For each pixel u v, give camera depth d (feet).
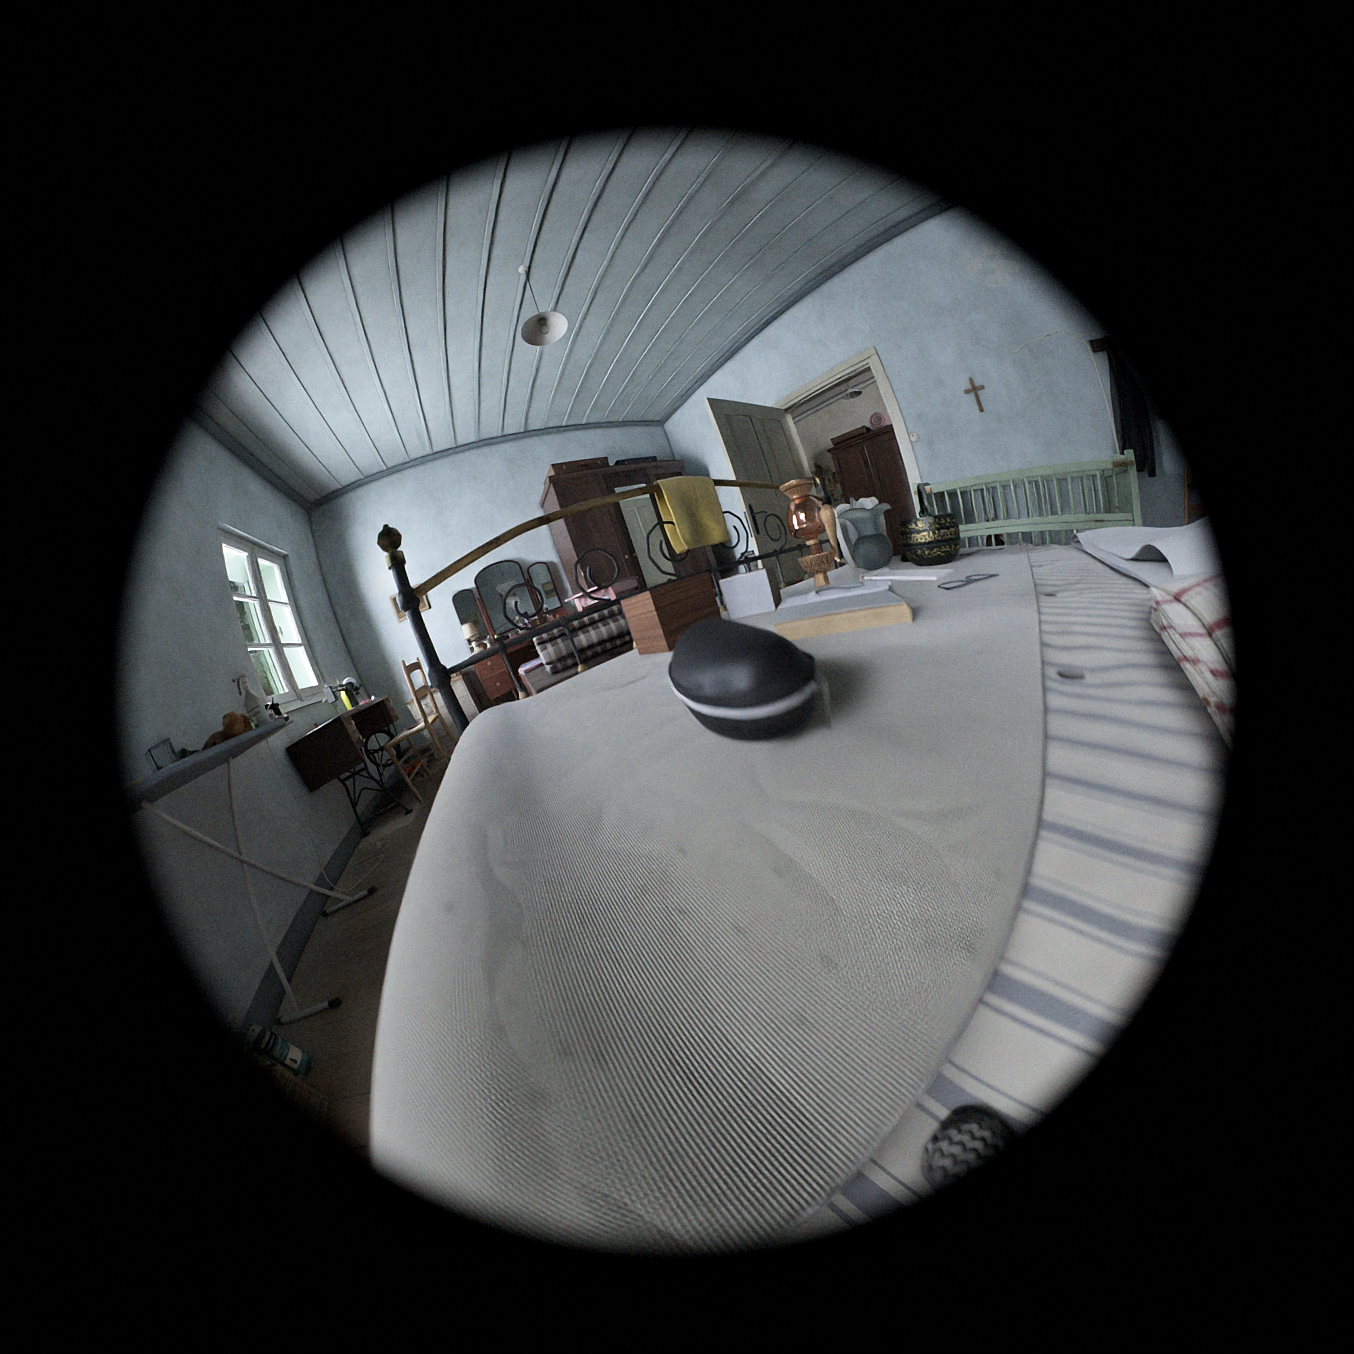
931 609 0.951
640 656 1.761
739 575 1.774
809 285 3.865
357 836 4.360
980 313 1.952
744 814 0.422
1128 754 0.167
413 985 0.179
